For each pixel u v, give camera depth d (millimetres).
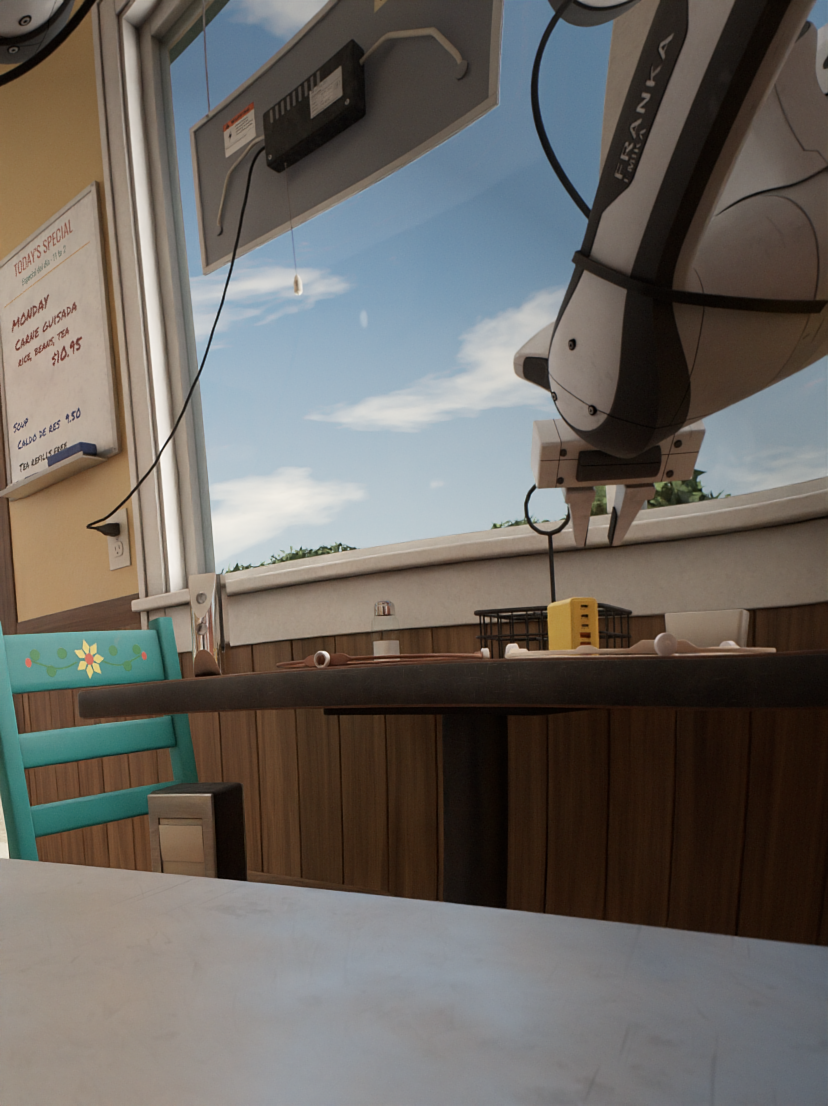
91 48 1422
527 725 1075
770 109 354
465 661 563
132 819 1836
